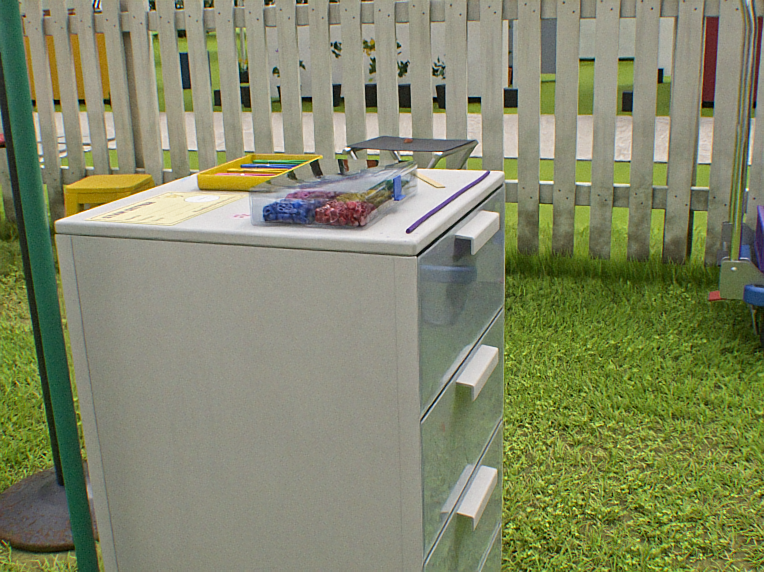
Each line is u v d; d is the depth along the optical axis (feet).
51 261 2.809
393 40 9.558
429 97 9.603
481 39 9.237
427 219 2.760
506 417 6.292
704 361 7.068
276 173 3.408
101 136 11.181
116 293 2.920
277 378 2.797
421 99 9.639
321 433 2.800
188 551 3.138
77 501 3.030
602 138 9.106
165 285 2.843
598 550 4.710
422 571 2.819
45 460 5.797
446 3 9.253
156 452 3.056
